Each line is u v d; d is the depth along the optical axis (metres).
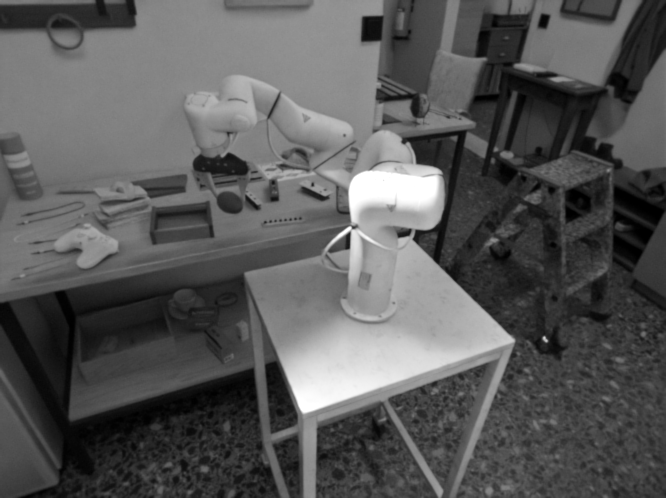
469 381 1.932
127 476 1.547
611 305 2.380
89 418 1.414
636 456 1.667
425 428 1.737
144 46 1.388
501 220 2.094
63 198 1.409
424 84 4.610
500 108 3.348
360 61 1.692
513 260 2.698
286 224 1.311
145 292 1.877
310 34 1.565
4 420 1.235
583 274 2.113
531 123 3.440
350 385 0.800
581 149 2.776
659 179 2.421
